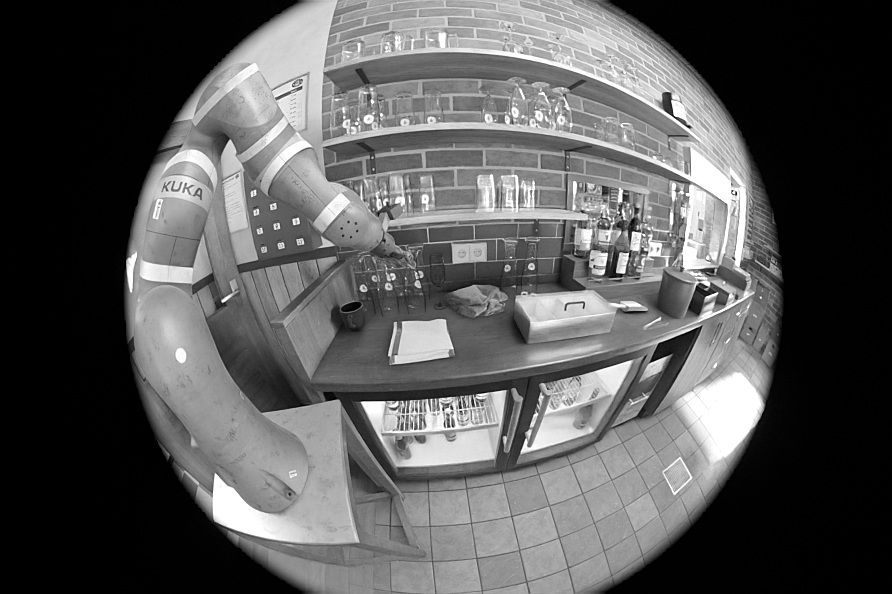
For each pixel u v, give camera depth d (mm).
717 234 1111
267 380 1040
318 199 361
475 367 598
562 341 668
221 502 150
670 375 908
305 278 965
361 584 365
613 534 496
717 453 508
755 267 1132
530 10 445
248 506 190
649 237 917
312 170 338
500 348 664
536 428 665
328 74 458
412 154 796
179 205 129
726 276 1013
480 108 730
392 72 560
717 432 654
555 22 476
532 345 665
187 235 164
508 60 501
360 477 977
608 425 890
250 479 200
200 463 368
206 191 179
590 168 860
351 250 936
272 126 235
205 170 162
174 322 129
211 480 379
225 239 759
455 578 467
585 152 796
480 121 755
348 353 666
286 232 774
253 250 863
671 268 727
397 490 807
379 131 569
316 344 619
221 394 192
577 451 1047
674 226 1015
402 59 480
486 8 456
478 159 827
